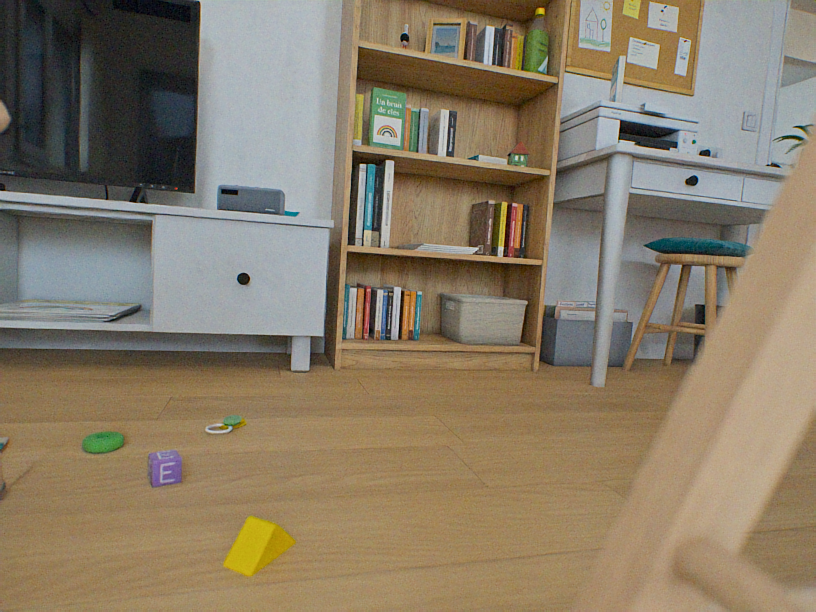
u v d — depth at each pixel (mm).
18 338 1640
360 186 1638
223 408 1152
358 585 553
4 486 701
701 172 1675
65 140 1438
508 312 1804
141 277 1702
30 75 1401
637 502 215
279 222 1438
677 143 1746
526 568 606
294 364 1545
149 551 590
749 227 2399
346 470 855
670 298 2331
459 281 2011
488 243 1854
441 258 1789
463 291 2020
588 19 2068
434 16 1880
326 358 1818
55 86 1419
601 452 1027
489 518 722
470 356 1770
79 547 588
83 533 617
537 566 611
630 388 1654
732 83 2305
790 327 178
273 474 820
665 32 2171
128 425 1001
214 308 1425
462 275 2012
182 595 518
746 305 192
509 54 1793
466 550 636
